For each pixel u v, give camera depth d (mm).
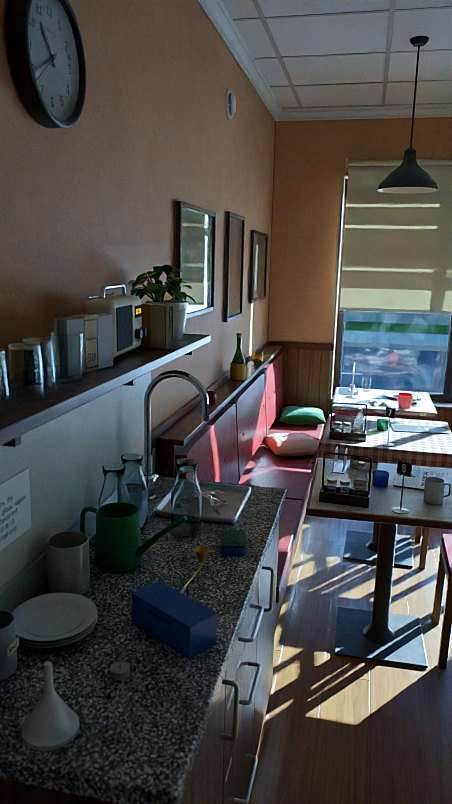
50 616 1400
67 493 1688
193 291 2839
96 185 1808
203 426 2872
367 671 2692
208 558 1733
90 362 1443
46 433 1550
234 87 3433
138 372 1517
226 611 1473
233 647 1388
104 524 1622
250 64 3635
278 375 4965
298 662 2742
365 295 4968
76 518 1754
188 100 2623
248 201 4042
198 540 1842
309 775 2140
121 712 1138
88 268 1794
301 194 4951
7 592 1403
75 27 1526
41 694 1180
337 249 4981
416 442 3484
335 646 2840
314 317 5128
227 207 3466
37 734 1053
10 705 1150
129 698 1175
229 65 3286
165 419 2614
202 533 1890
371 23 3039
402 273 4874
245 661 1715
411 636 2928
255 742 2055
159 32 2229
